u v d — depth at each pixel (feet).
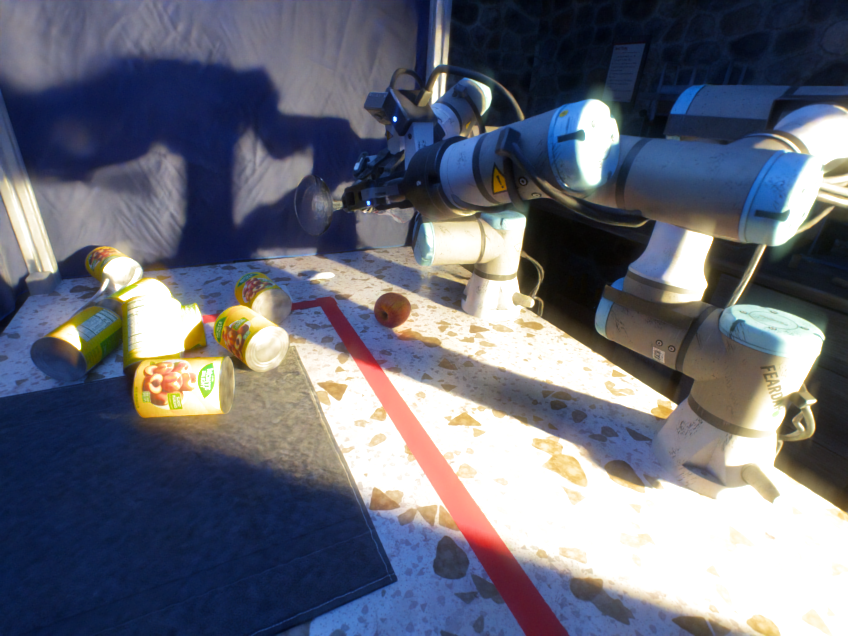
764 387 1.488
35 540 1.352
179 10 2.871
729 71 5.805
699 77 7.073
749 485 1.600
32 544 1.340
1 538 1.353
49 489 1.523
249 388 2.097
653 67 7.732
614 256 9.050
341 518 1.478
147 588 1.240
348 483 1.613
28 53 2.637
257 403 2.000
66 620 1.157
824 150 1.155
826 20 5.623
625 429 1.986
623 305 1.822
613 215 1.127
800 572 1.400
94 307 2.274
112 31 2.757
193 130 3.187
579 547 1.440
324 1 3.192
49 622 1.150
